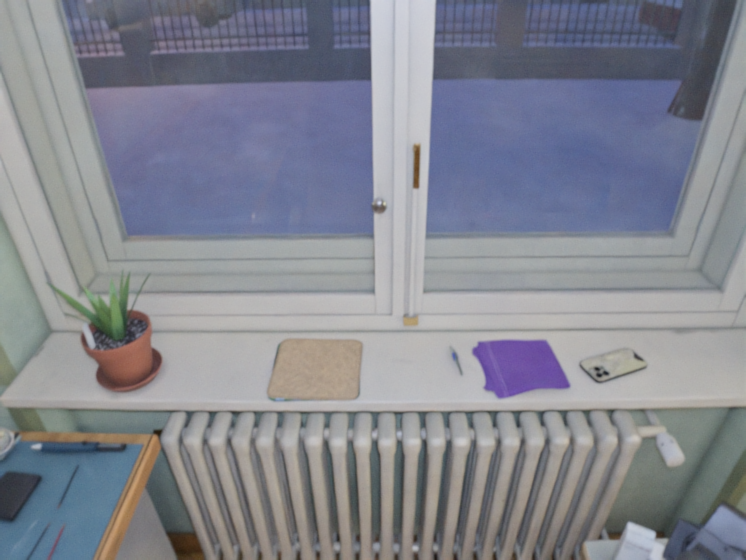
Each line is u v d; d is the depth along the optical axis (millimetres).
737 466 1322
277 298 1257
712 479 1430
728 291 1225
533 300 1249
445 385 1144
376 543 1590
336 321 1293
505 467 1287
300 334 1302
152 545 1231
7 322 1161
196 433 1272
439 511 1626
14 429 1243
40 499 977
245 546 1509
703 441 1435
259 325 1304
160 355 1209
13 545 897
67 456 1063
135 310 1176
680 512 1587
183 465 1322
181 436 1295
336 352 1236
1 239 1143
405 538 1470
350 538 1484
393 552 1565
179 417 1316
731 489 1343
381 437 1256
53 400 1125
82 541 906
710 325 1283
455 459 1275
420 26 924
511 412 1375
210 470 1377
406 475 1312
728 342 1240
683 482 1538
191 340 1289
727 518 721
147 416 1409
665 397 1096
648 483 1541
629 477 1525
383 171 1077
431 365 1198
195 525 1454
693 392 1105
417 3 903
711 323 1279
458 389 1133
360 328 1303
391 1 902
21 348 1208
